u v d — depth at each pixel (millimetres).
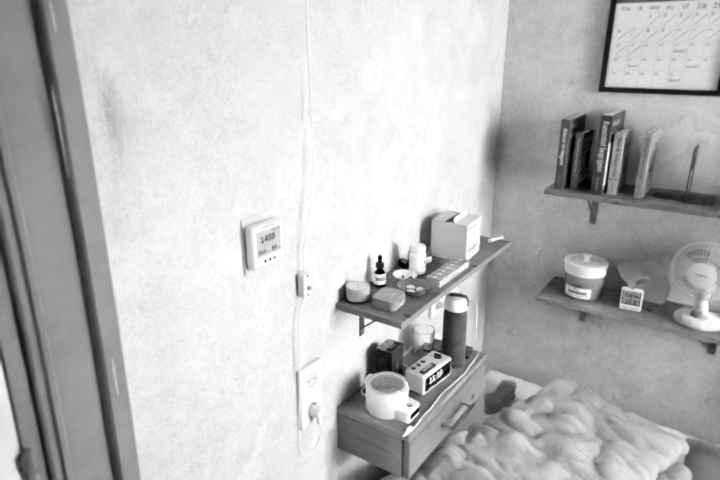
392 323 1426
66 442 924
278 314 1331
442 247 1813
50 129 816
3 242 803
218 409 1225
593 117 2034
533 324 2375
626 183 2033
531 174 2210
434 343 1934
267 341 1316
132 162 949
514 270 2357
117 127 917
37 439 904
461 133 1965
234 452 1293
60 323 881
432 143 1804
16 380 860
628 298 1974
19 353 856
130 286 989
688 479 1791
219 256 1146
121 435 991
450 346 1776
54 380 887
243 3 1081
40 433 906
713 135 1855
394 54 1533
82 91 831
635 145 1985
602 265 2029
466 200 2105
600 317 2213
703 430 2119
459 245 1781
